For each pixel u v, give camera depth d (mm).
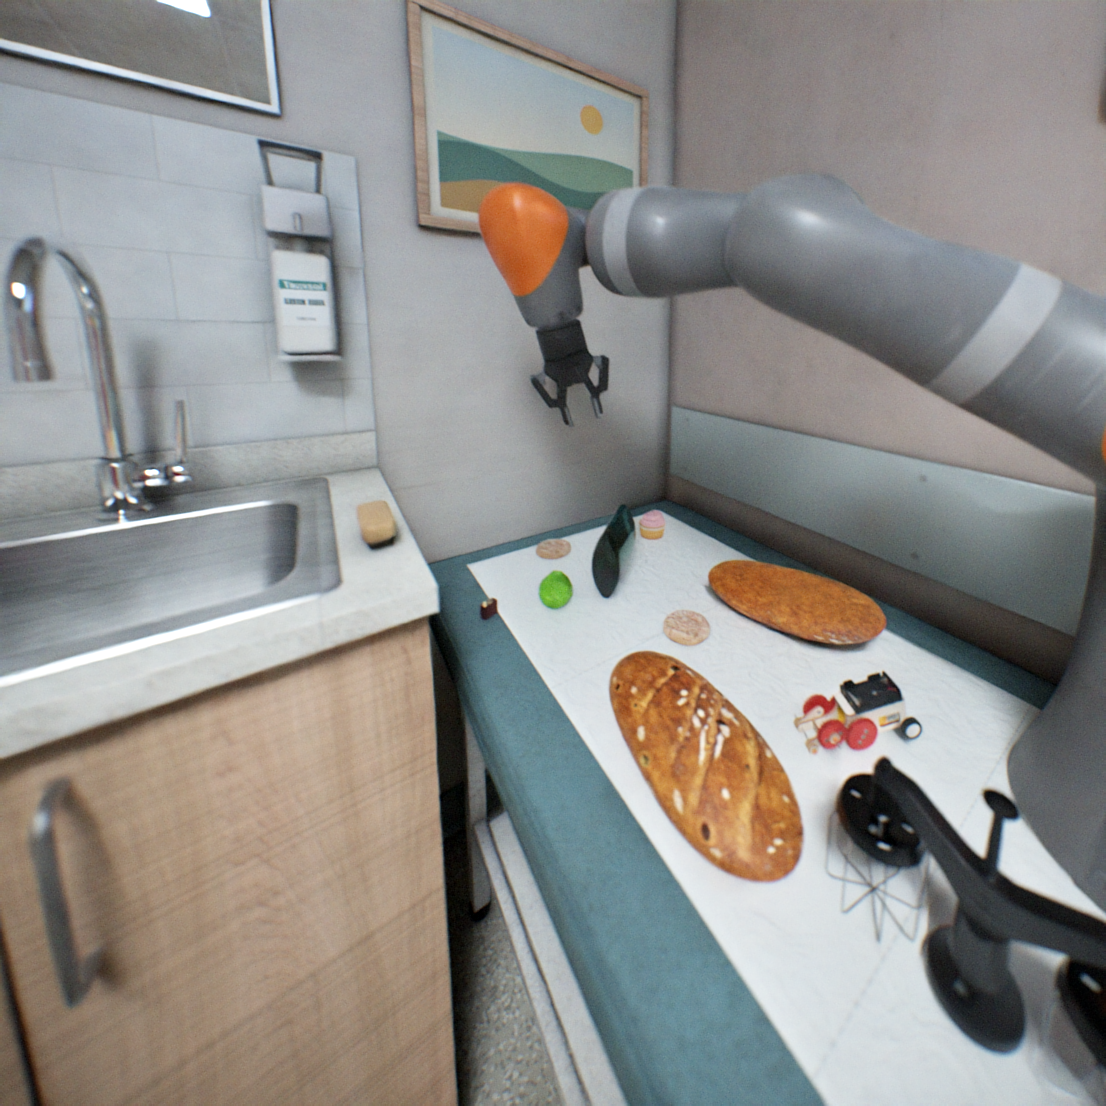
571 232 659
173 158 662
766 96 966
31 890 338
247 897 421
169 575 619
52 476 625
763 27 959
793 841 394
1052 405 360
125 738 358
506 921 724
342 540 565
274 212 672
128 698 341
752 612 708
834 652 668
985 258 384
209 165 685
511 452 1042
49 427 623
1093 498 595
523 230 614
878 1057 294
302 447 791
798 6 891
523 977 665
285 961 447
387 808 489
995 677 626
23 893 336
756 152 997
